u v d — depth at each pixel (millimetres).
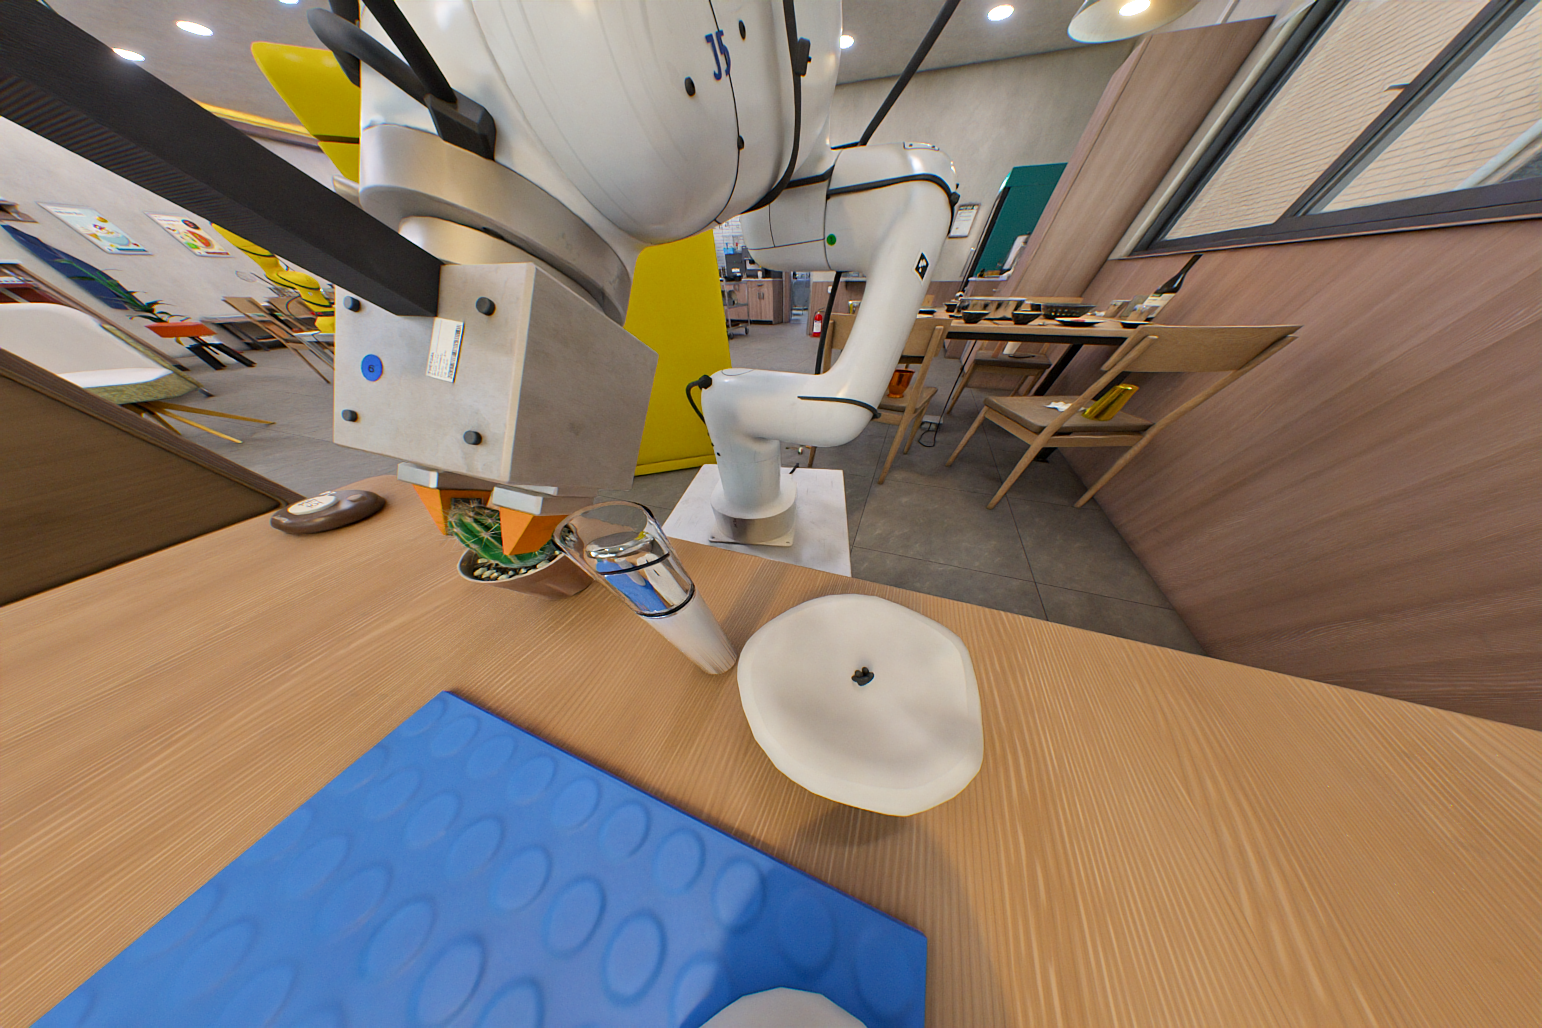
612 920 89
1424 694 505
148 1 2220
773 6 90
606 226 110
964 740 76
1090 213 1791
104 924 91
